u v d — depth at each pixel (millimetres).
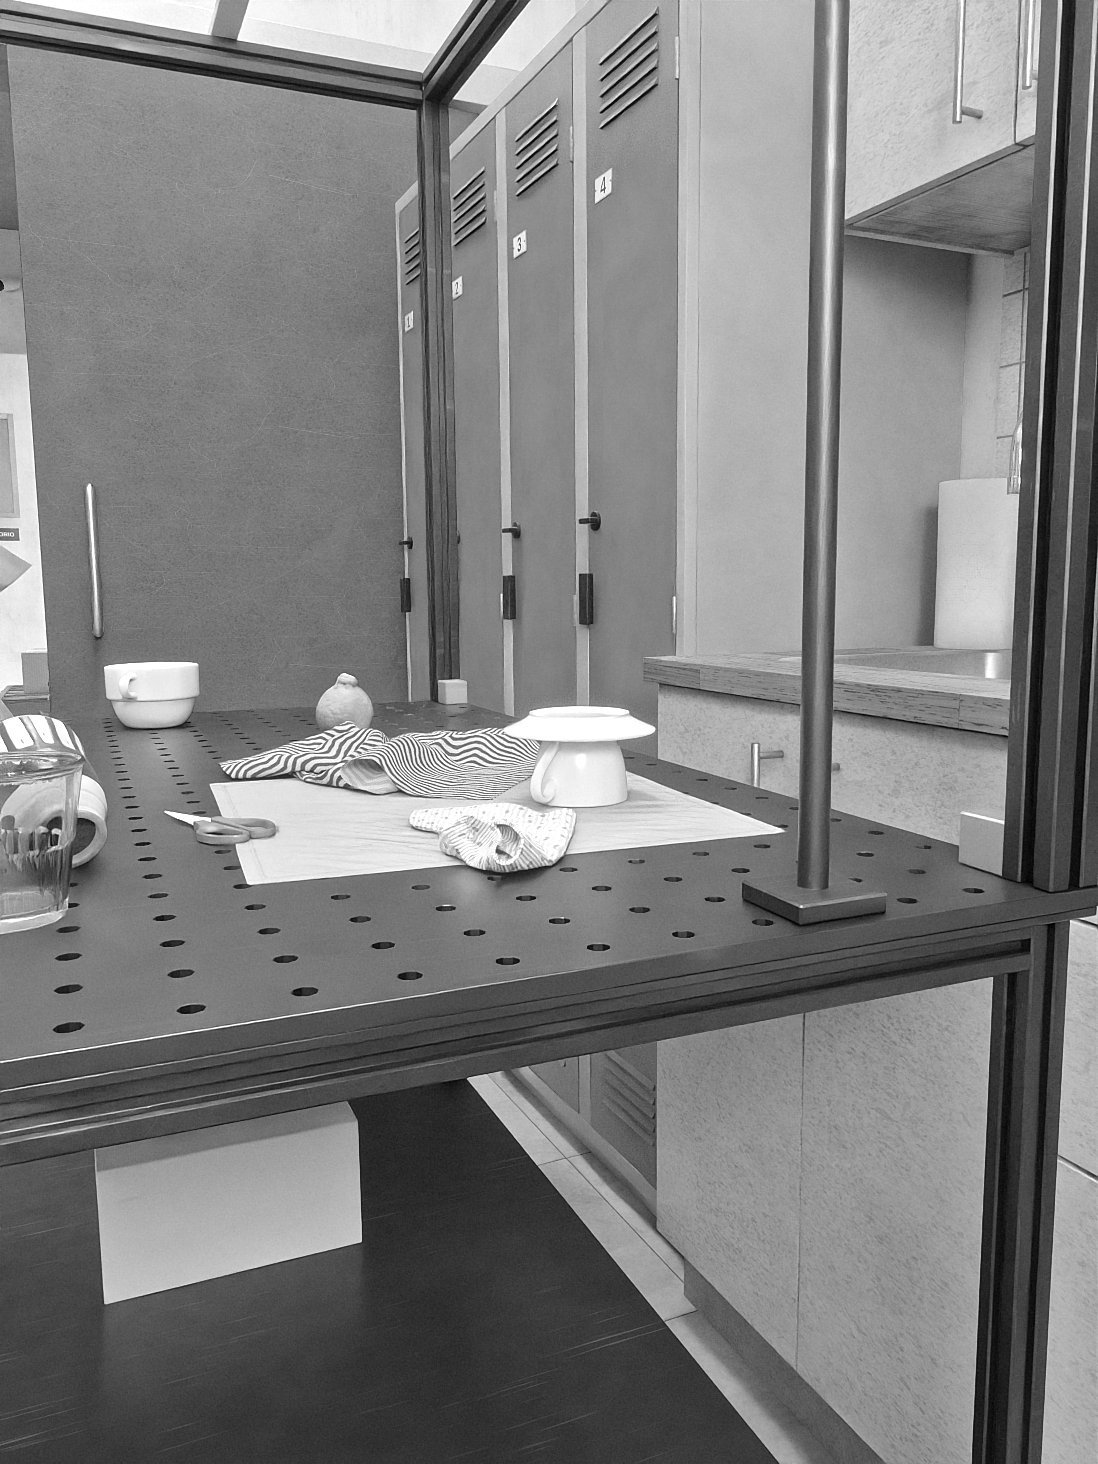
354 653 2634
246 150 2407
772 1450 1291
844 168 592
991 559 1509
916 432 1653
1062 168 641
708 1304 1512
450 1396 1065
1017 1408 727
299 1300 1210
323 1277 1250
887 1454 1123
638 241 1567
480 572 2194
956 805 982
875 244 1583
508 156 1948
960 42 1192
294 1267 1269
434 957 567
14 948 587
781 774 1212
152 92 2318
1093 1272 881
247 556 2506
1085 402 636
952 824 988
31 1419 1040
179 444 2418
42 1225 1357
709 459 1509
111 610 2399
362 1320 1176
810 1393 1312
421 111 1675
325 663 2608
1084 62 614
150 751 1283
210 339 2420
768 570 1570
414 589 2576
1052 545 654
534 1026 555
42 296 2276
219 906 661
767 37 1472
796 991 621
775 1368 1375
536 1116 2105
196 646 2482
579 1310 1189
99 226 2305
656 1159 1691
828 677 626
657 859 763
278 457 2509
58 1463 988
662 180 1500
